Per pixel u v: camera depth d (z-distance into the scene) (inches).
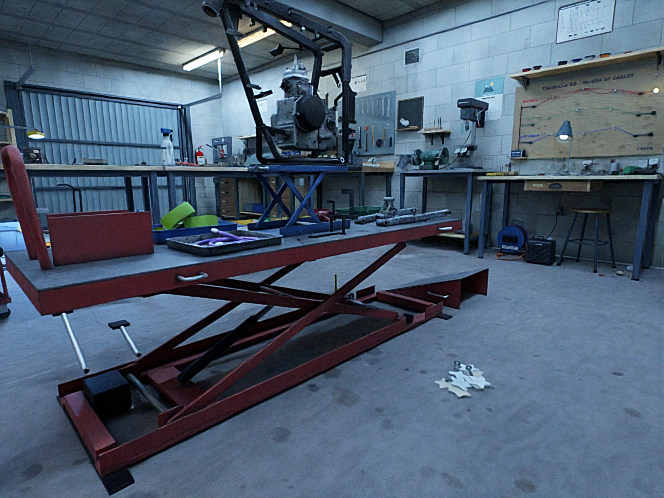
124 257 45.00
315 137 64.11
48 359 66.96
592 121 135.96
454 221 81.73
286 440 45.90
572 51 138.18
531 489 38.49
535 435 46.50
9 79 216.01
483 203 143.85
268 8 55.07
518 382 58.49
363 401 53.79
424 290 96.69
